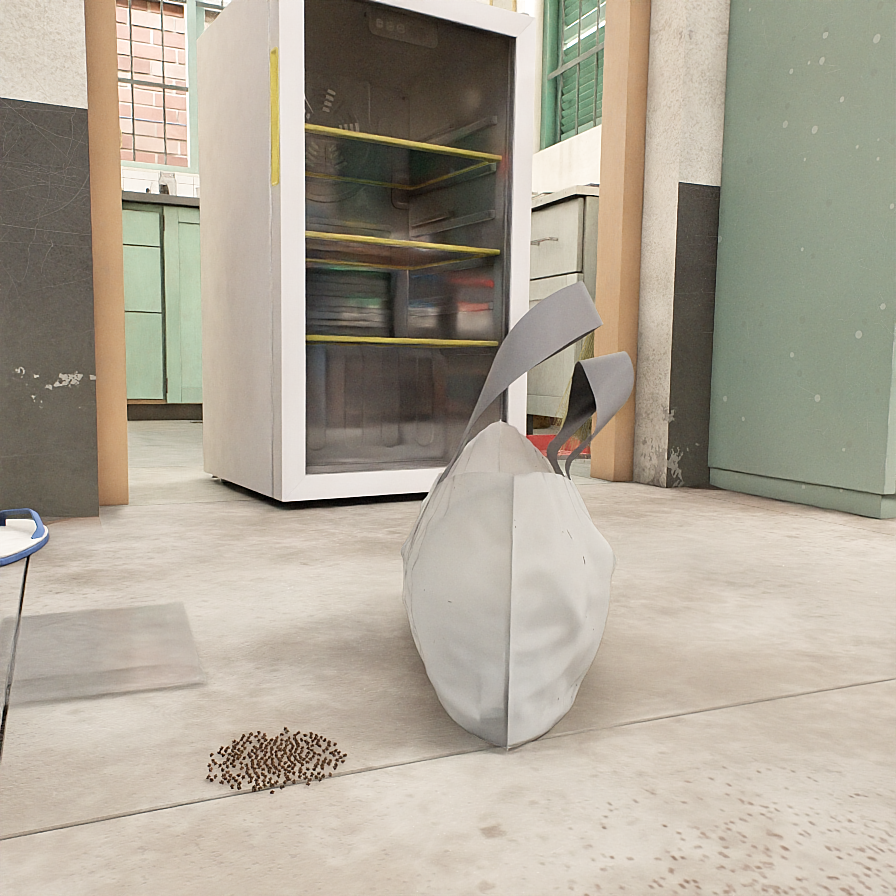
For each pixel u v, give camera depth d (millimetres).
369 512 1428
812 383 1555
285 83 1359
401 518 1375
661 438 1784
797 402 1587
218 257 1657
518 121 1582
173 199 3519
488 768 522
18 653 718
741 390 1715
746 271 1696
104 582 951
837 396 1506
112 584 943
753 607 887
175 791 490
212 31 1630
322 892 398
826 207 1520
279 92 1356
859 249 1460
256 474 1517
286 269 1385
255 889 400
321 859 424
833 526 1364
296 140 1375
